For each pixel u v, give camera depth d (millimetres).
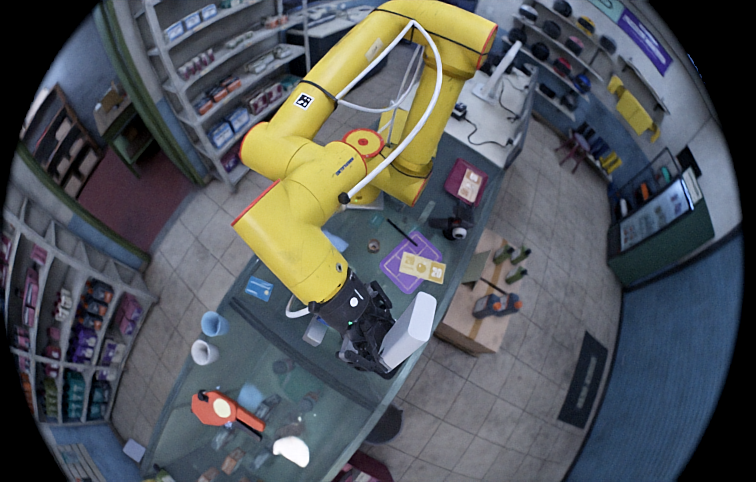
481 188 900
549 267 1889
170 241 1644
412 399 1473
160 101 931
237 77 1148
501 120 1095
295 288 287
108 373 981
